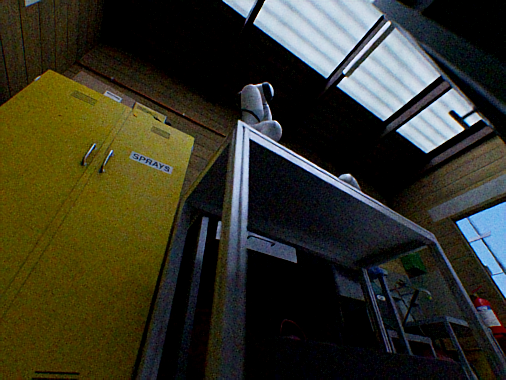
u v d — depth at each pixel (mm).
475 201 3143
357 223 1070
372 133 3467
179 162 1480
